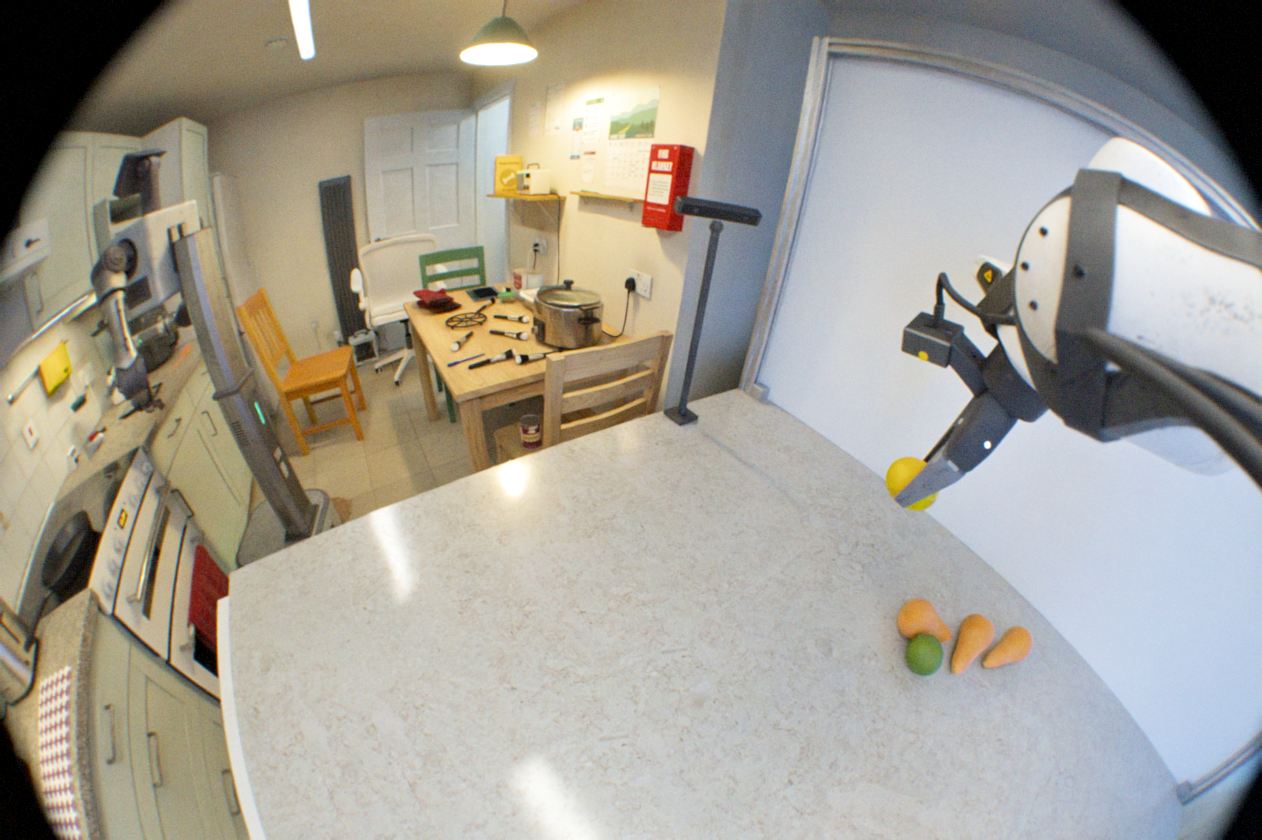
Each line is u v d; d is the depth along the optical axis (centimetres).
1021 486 58.6
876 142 54.6
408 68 148.9
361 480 184.3
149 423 67.3
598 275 165.8
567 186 158.3
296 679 38.6
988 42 38.7
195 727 50.0
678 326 140.2
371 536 58.9
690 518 70.7
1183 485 26.4
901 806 34.9
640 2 77.3
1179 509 27.6
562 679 47.1
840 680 49.5
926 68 36.0
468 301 183.0
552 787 36.8
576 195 155.8
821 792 37.6
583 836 32.9
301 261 210.6
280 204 171.2
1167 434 5.5
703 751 41.7
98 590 30.7
